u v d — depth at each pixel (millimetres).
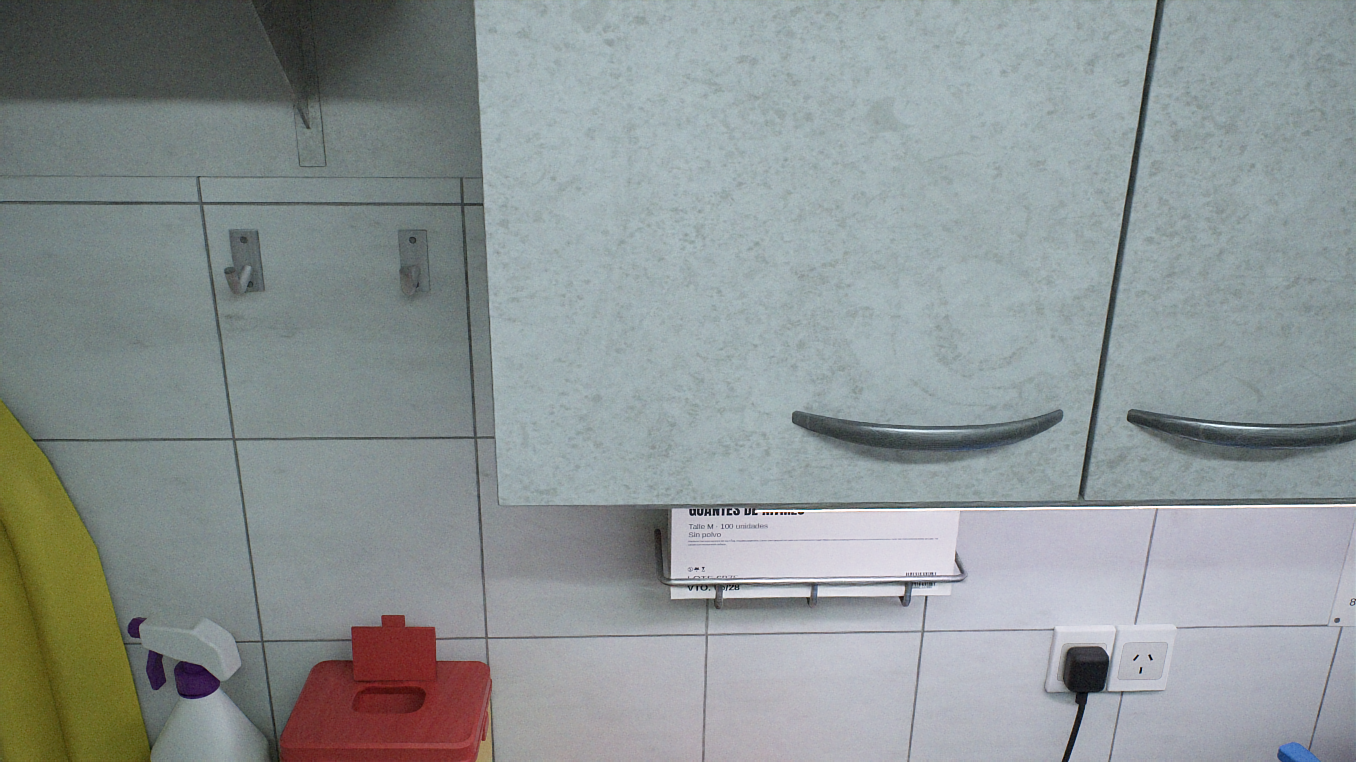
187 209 920
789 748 1146
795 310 642
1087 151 616
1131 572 1089
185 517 1021
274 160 917
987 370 661
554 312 635
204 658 973
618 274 629
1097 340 657
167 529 1024
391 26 884
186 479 1007
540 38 582
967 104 604
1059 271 641
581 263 626
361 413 992
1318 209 635
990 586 1088
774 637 1097
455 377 984
